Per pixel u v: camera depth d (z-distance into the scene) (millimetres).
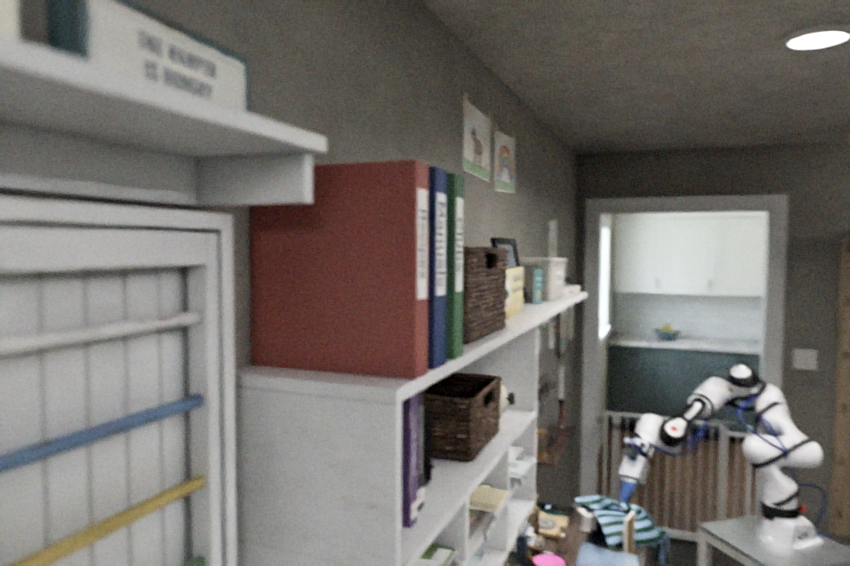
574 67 2051
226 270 782
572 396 4015
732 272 5948
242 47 892
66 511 635
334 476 812
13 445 582
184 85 618
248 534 869
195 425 775
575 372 4052
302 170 729
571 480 4066
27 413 594
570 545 2227
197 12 807
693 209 3729
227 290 785
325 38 1100
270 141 656
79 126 579
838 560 2132
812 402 3553
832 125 2994
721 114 2760
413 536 890
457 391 1427
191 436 778
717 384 2538
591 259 3966
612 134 3261
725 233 5954
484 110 2021
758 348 5701
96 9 514
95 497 667
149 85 486
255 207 908
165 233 692
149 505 693
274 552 854
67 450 599
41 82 423
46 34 615
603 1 1500
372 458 789
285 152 733
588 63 2006
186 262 723
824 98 2457
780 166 3557
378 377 842
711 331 6326
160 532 754
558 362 3479
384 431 781
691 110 2683
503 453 1281
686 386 5900
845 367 3470
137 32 557
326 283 871
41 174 595
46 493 612
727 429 3742
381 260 839
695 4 1516
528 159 2643
